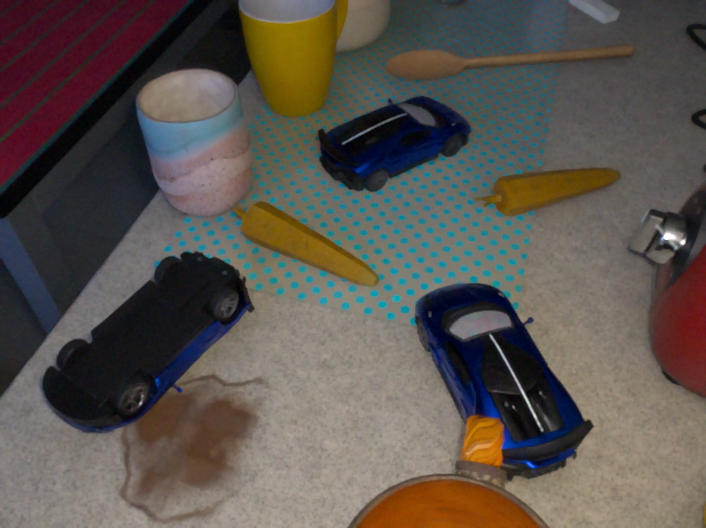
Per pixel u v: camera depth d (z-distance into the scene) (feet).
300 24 1.845
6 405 1.417
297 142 2.035
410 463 1.308
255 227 1.659
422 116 1.891
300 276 1.651
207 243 1.738
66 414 1.263
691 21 2.519
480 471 0.989
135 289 1.638
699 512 1.232
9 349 5.204
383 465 1.306
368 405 1.400
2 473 1.311
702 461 1.300
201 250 1.721
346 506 1.251
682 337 1.311
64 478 1.301
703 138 2.016
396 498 1.018
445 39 2.455
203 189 1.664
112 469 1.312
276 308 1.587
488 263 1.670
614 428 1.353
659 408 1.382
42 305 2.646
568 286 1.618
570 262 1.673
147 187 6.535
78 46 2.837
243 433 1.358
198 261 1.515
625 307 1.569
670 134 2.034
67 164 2.517
